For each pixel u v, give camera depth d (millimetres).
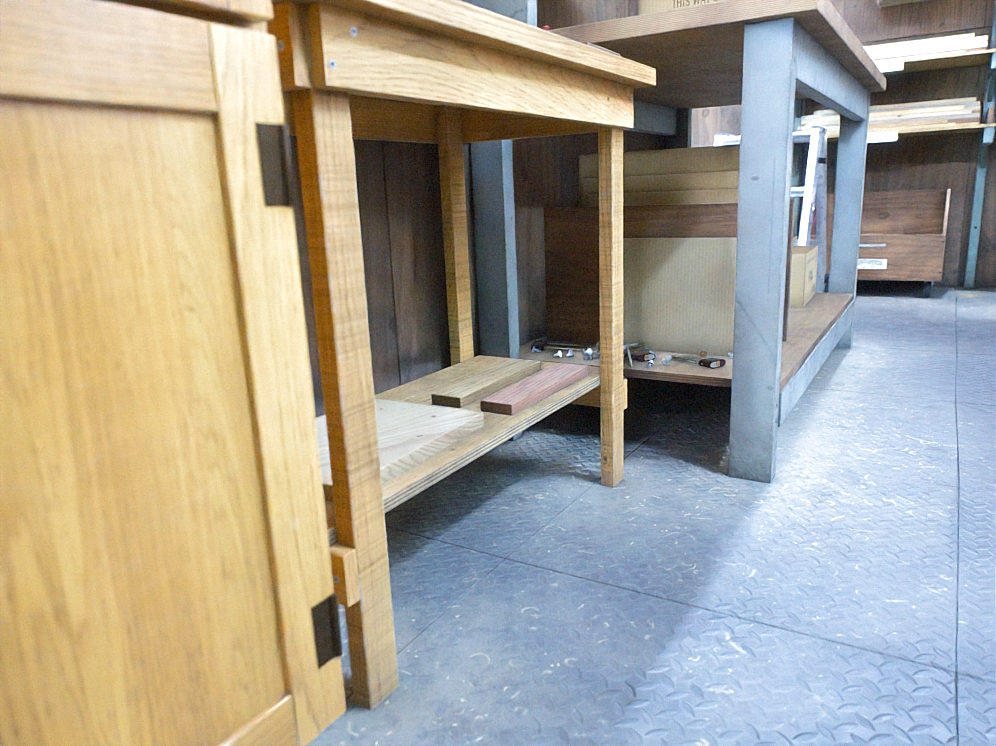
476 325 1661
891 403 1839
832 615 958
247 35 512
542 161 1859
